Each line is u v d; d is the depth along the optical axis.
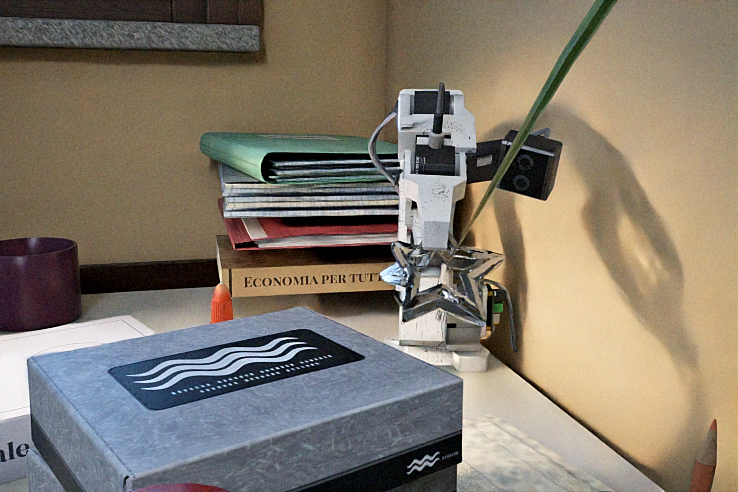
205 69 1.080
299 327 0.375
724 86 0.480
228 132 1.055
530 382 0.750
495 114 0.797
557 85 0.091
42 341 0.680
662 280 0.548
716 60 0.486
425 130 0.581
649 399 0.569
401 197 0.738
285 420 0.272
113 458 0.243
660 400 0.556
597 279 0.628
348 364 0.326
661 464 0.559
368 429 0.286
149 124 1.075
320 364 0.325
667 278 0.542
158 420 0.270
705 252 0.504
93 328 0.718
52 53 1.021
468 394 0.693
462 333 0.766
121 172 1.078
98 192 1.075
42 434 0.316
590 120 0.627
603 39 0.604
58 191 1.060
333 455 0.278
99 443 0.254
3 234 1.051
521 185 0.582
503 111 0.779
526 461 0.562
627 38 0.574
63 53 1.025
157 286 1.109
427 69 0.983
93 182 1.070
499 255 0.520
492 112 0.804
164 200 1.102
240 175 0.844
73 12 1.018
